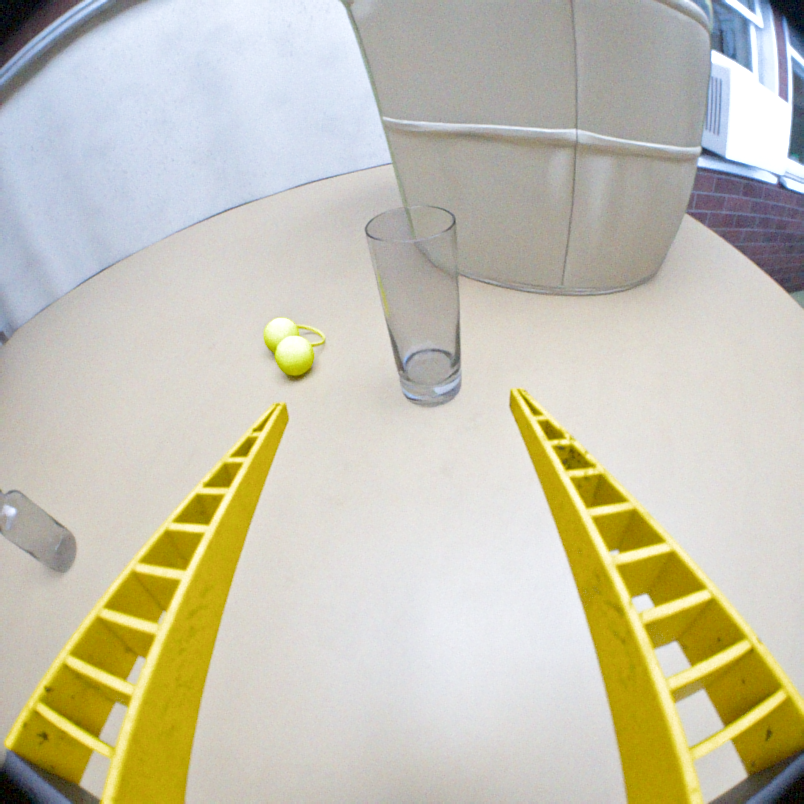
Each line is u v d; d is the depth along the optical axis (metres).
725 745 0.081
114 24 0.247
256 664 0.162
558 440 0.086
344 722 0.140
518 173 0.237
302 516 0.218
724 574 0.150
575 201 0.241
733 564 0.151
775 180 0.782
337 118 0.566
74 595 0.185
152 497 0.238
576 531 0.064
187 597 0.051
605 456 0.215
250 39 0.398
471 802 0.104
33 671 0.135
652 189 0.222
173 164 0.530
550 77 0.168
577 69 0.158
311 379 0.290
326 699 0.149
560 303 0.312
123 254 0.613
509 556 0.188
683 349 0.261
